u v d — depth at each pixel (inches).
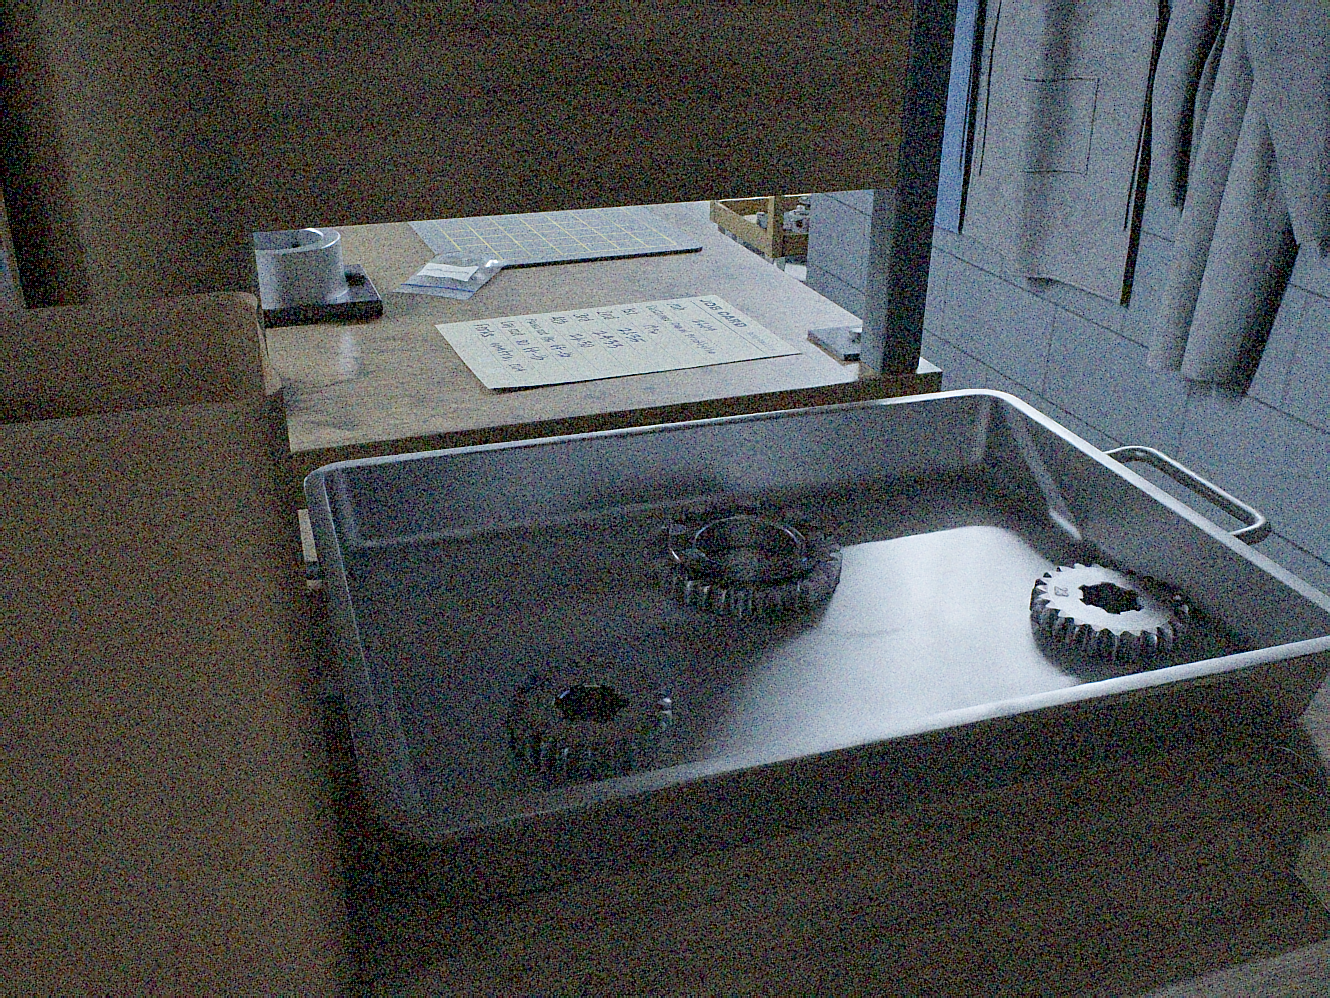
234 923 13.13
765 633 21.56
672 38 27.13
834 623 21.89
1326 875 16.71
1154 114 84.48
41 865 12.06
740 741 18.86
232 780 12.41
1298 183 76.57
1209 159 81.54
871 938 15.62
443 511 24.22
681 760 18.43
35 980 12.56
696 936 15.60
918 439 27.14
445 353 33.50
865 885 16.44
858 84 29.09
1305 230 77.22
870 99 29.35
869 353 32.93
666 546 23.20
